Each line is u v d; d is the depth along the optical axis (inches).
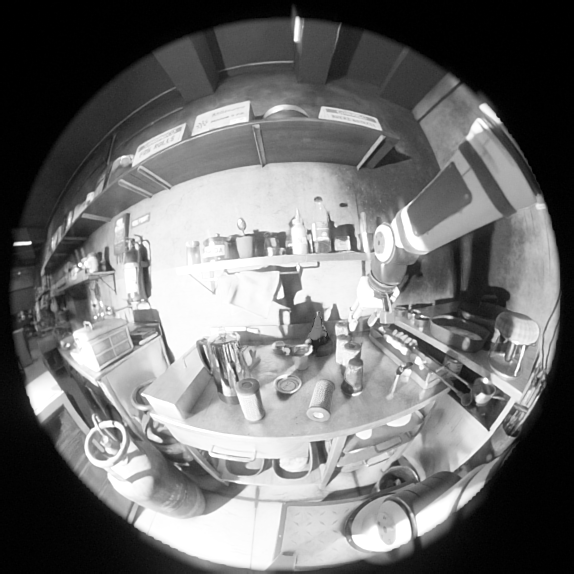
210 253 21.45
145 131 23.14
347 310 34.52
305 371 22.66
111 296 33.74
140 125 21.66
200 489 13.33
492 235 15.90
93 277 27.46
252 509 11.98
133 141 23.47
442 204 3.38
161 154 16.50
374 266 10.33
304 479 17.30
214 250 21.39
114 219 29.41
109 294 33.62
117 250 29.50
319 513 4.34
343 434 11.52
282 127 17.48
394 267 9.21
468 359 10.35
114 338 19.61
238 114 16.16
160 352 33.38
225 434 11.55
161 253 32.00
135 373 22.90
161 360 33.07
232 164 27.05
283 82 21.71
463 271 29.95
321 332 27.44
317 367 23.38
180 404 12.50
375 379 18.09
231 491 16.29
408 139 25.44
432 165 26.74
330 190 30.04
